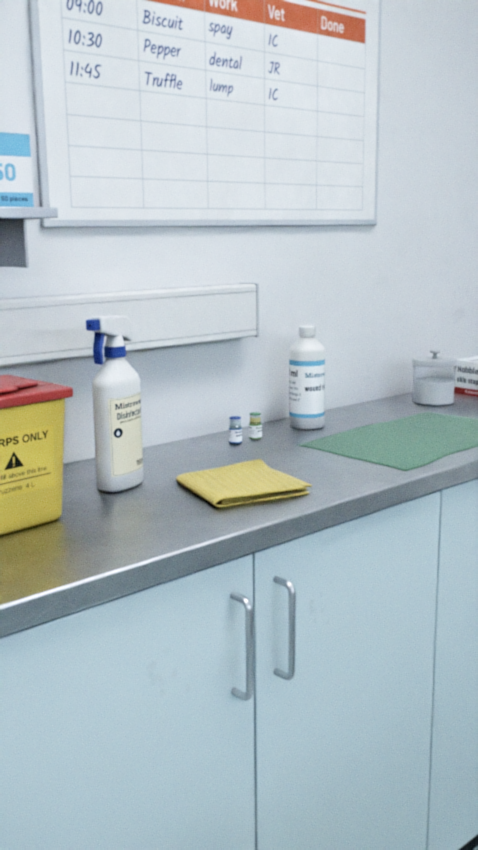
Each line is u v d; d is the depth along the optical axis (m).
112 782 1.077
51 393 1.140
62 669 1.001
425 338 2.121
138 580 1.040
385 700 1.441
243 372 1.740
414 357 1.977
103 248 1.482
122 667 1.060
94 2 1.387
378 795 1.471
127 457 1.322
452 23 2.004
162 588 1.083
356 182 1.855
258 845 1.282
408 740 1.506
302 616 1.268
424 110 1.986
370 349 1.990
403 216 1.995
